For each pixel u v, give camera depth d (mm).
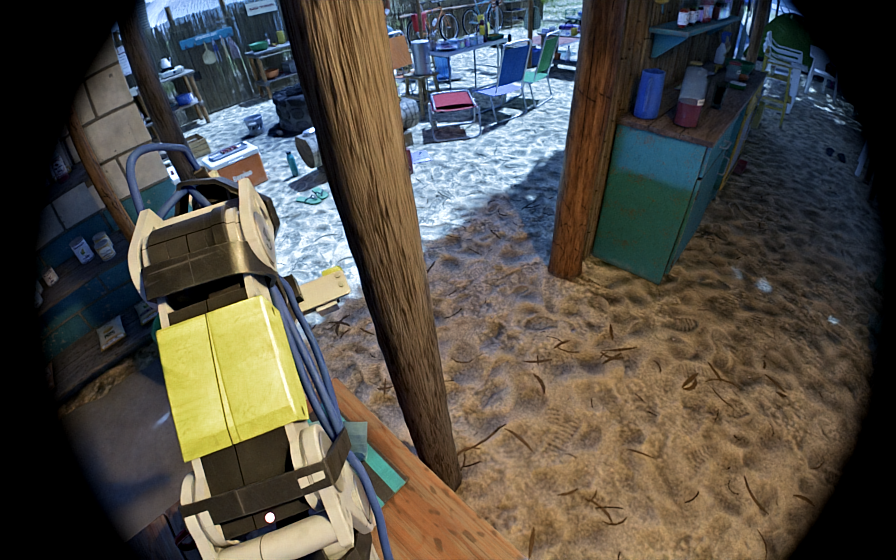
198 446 184
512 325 2041
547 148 3746
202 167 339
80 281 1416
